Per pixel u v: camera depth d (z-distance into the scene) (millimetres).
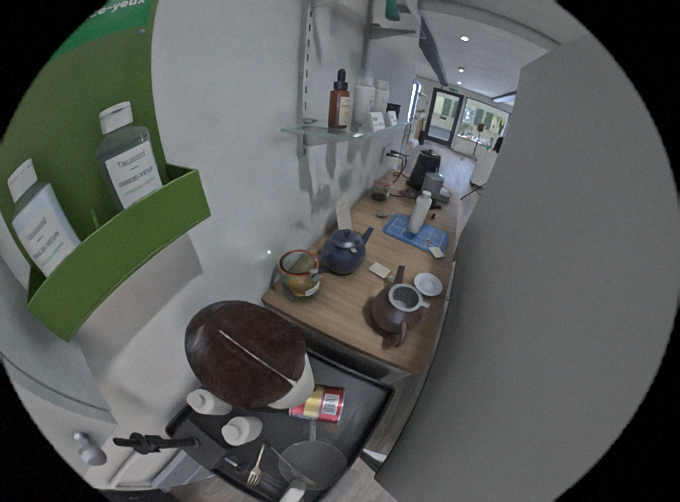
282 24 186
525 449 76
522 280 311
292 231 555
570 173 198
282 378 215
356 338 476
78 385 61
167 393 300
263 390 195
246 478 230
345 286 590
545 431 73
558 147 234
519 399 155
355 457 285
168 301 276
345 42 328
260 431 334
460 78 3158
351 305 545
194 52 130
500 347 283
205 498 346
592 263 130
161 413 281
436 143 6289
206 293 355
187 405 328
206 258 328
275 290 565
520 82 405
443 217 897
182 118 182
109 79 67
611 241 97
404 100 936
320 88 369
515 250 384
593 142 116
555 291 198
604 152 94
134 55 70
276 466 272
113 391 167
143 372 239
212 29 119
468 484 92
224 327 223
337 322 506
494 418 173
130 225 127
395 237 760
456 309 638
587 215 152
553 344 155
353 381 458
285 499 167
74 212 105
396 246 726
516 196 451
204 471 404
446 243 759
